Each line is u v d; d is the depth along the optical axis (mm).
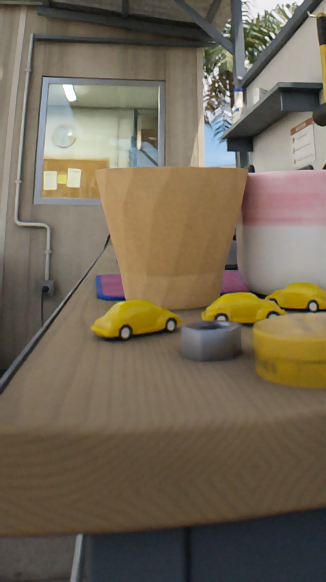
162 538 150
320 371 181
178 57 3102
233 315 316
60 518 133
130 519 136
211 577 150
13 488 135
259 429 153
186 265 391
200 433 150
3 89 2856
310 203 429
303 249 418
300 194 433
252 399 171
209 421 153
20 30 2997
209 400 172
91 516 135
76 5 3001
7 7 3041
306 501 145
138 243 395
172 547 150
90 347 256
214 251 404
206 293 399
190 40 3155
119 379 199
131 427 148
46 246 2590
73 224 2655
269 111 1619
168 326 298
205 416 155
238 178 423
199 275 396
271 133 1832
